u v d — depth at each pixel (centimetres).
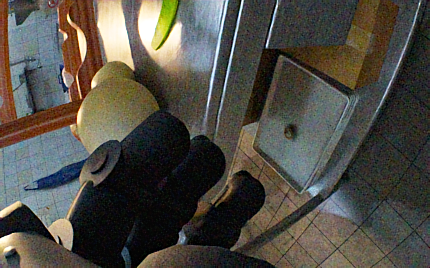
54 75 291.8
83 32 27.4
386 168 82.6
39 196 225.6
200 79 17.5
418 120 67.5
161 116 6.7
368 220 93.5
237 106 19.5
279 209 140.9
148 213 7.5
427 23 54.0
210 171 8.0
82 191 5.8
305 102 76.7
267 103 88.7
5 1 33.3
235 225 8.8
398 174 78.4
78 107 27.3
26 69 259.8
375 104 63.3
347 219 103.2
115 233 5.6
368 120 66.5
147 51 23.5
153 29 21.3
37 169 249.9
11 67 243.3
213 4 14.1
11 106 35.9
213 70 16.2
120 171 6.1
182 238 30.3
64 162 266.4
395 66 54.6
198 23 15.9
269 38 17.2
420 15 55.1
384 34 48.3
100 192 5.8
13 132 22.9
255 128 109.3
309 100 75.3
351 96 63.6
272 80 82.9
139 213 6.7
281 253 149.1
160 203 7.6
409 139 72.0
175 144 6.5
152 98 22.4
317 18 18.6
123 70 25.3
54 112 25.7
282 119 86.7
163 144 6.3
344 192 102.1
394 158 78.8
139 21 23.4
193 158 7.9
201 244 8.4
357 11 44.5
